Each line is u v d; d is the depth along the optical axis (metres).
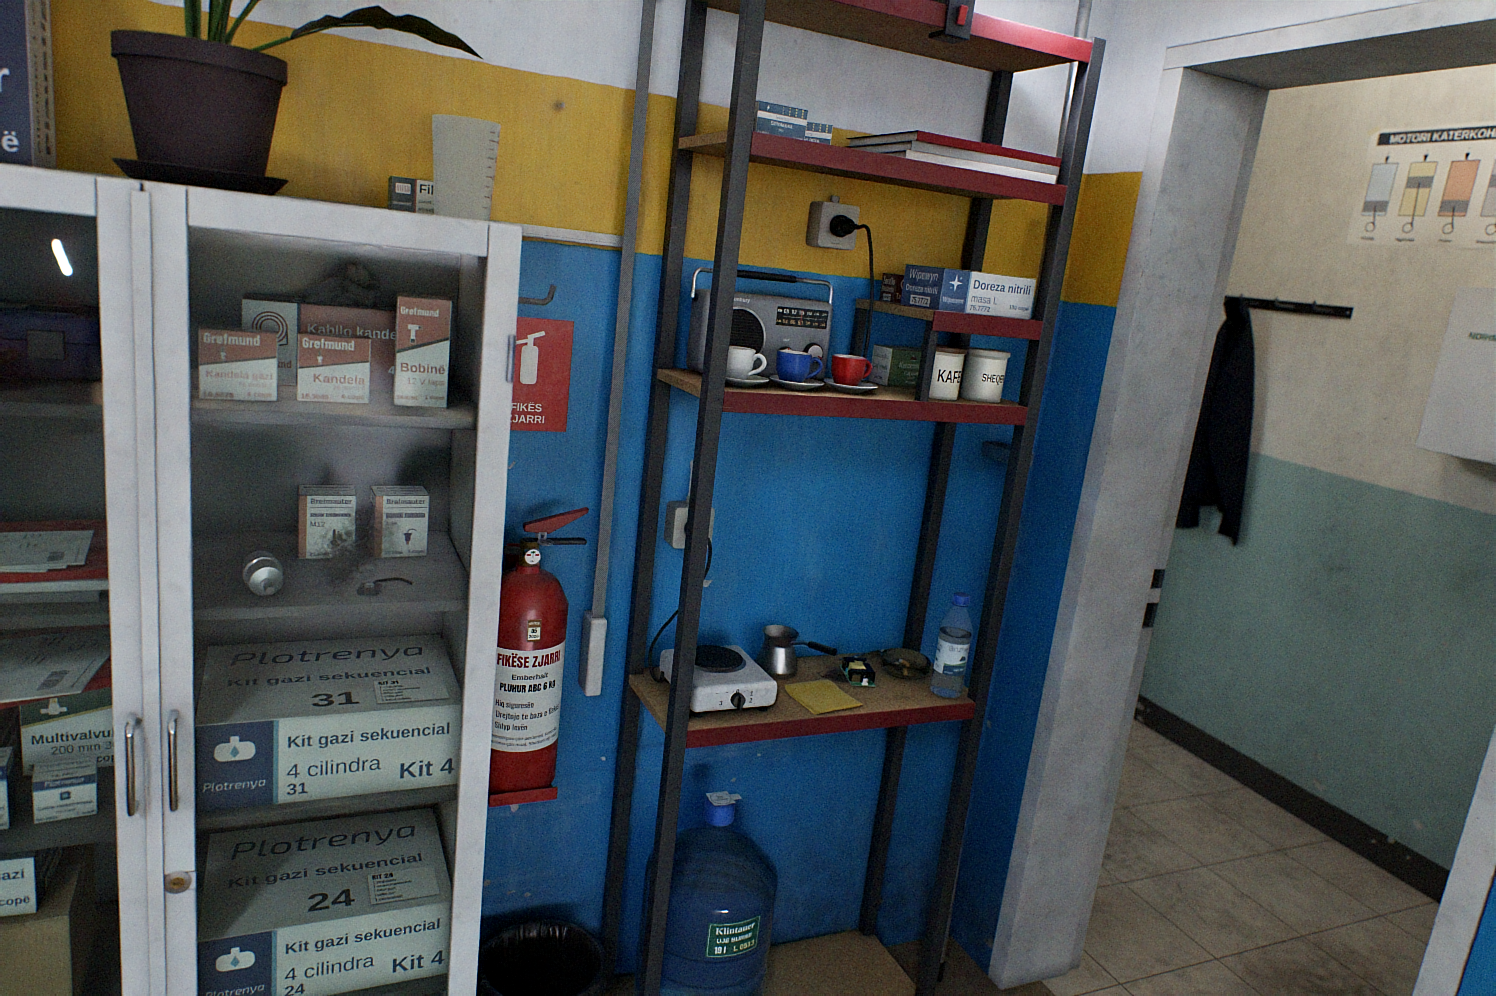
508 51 1.626
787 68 1.821
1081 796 2.319
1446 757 2.942
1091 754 2.297
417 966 1.555
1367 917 2.845
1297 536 3.379
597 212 1.748
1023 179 1.748
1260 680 3.502
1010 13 1.976
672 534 1.912
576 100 1.687
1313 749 3.320
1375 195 3.142
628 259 1.742
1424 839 2.996
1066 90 2.003
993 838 2.408
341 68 1.537
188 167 1.167
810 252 1.931
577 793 2.023
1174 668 3.840
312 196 1.564
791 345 1.838
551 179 1.703
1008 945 2.352
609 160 1.734
